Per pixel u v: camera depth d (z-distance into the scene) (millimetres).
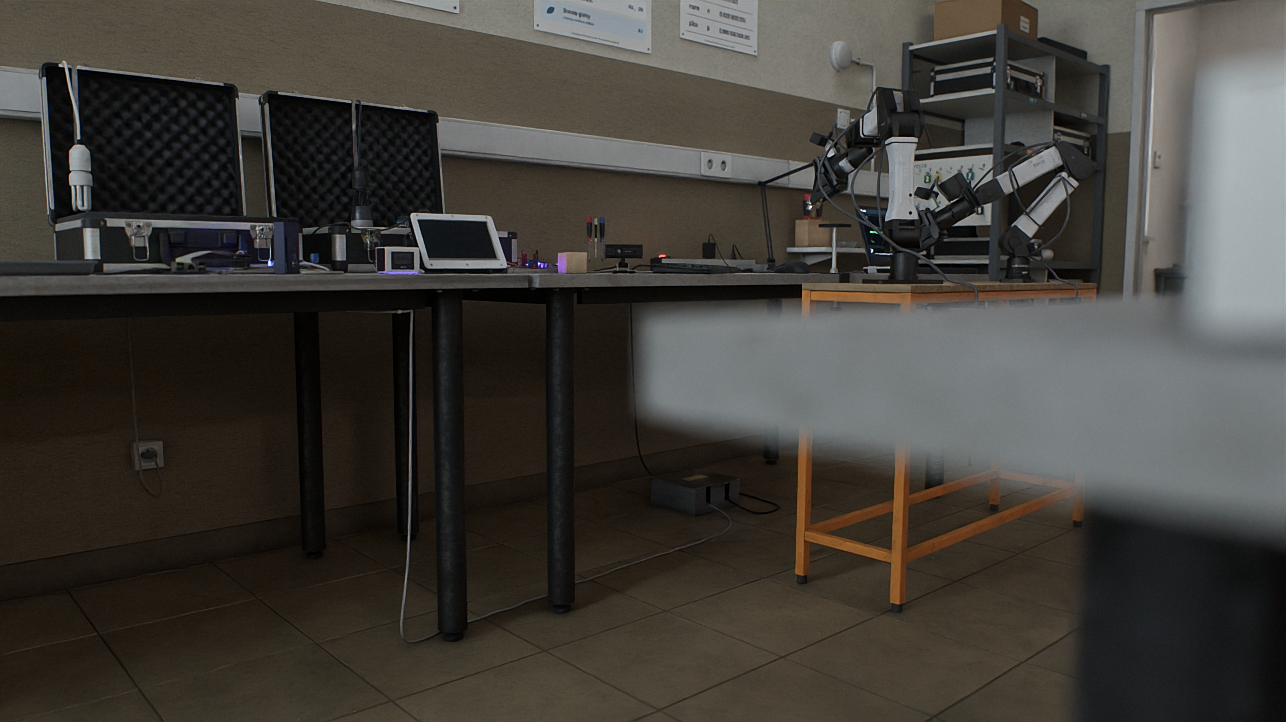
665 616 2000
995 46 4120
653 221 3286
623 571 2298
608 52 3090
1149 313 275
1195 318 159
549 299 1942
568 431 1970
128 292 1336
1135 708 245
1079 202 4790
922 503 2975
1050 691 1636
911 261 2146
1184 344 158
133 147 1957
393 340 2482
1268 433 137
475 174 2787
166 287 1371
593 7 3026
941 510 2888
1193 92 157
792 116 3749
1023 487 3195
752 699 1612
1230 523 229
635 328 3269
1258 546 229
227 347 2342
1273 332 191
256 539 2422
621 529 2669
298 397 2329
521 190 2903
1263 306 151
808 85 3802
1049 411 163
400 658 1773
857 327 199
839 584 2207
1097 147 4649
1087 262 4601
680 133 3340
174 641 1836
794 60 3731
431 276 1668
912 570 2309
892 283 2122
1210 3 4303
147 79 1960
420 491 2748
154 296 1440
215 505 2352
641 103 3205
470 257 1844
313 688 1639
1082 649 264
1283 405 136
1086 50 4707
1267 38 6510
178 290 1383
